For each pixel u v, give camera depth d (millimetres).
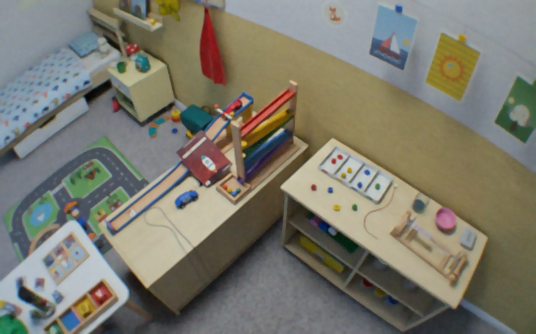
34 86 2278
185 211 1409
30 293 920
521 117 762
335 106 1416
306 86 1469
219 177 1534
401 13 885
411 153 1258
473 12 751
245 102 1620
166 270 1222
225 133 1714
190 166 1496
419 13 890
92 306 1111
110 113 2611
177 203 1403
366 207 1277
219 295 1644
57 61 2512
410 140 1224
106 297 1138
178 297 1457
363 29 1081
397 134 1256
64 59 2519
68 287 1159
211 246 1436
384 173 1359
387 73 1123
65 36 2723
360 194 1316
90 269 1231
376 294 1531
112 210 1975
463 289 1010
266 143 1521
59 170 2186
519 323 1226
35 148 2347
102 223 1352
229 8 1498
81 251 1274
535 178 858
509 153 909
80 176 2153
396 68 1022
